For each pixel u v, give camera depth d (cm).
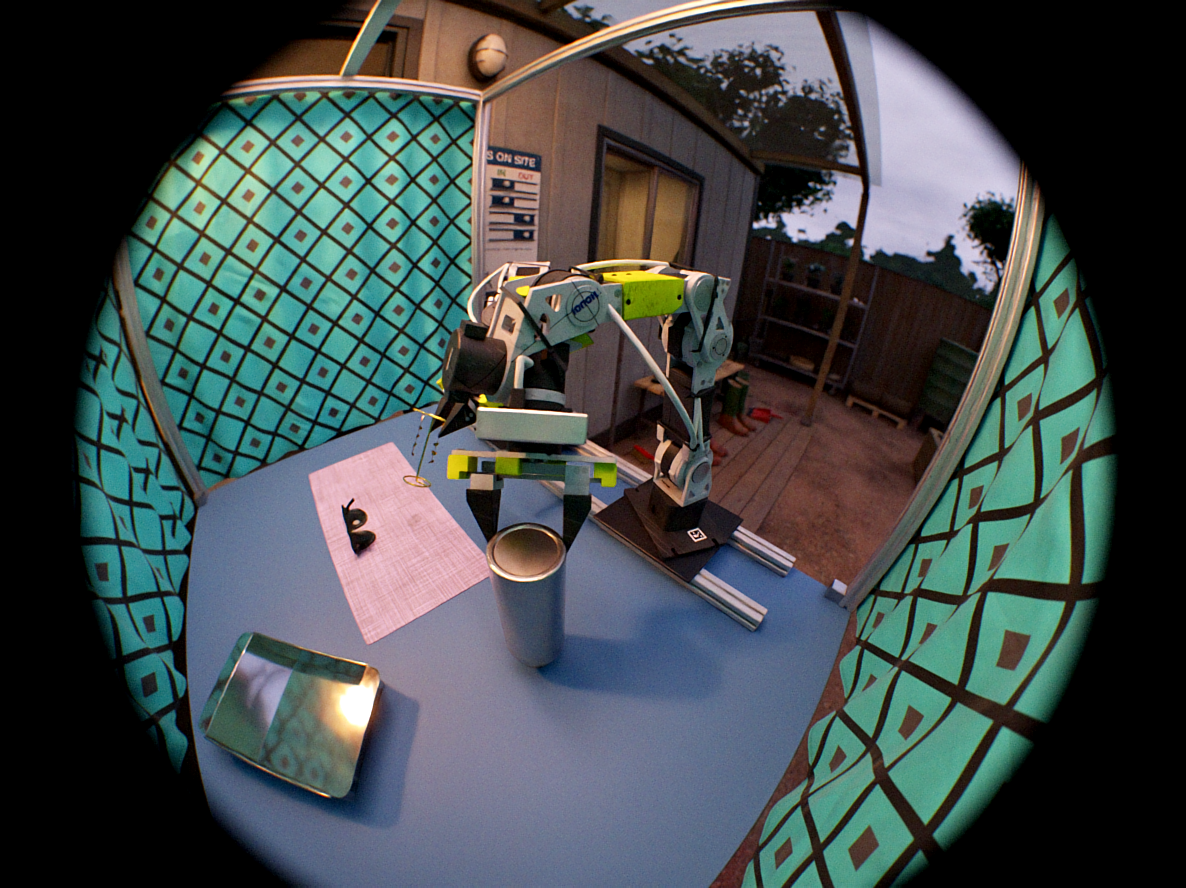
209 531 48.3
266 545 49.5
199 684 25.1
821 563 155.5
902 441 297.3
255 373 61.0
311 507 60.0
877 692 24.3
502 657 41.6
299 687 31.3
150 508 32.4
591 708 36.9
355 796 22.8
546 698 37.5
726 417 272.0
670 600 51.5
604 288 29.6
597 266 34.4
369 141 53.5
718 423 280.4
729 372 255.8
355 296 72.2
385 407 92.5
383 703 33.2
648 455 217.8
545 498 70.0
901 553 41.0
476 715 34.5
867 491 212.6
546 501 69.3
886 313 337.5
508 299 30.6
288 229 51.8
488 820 24.3
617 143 126.5
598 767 30.7
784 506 193.7
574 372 180.0
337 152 49.8
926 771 11.0
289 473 68.2
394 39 48.0
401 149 59.2
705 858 21.4
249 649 29.3
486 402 44.9
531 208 114.4
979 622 15.3
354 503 62.7
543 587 28.7
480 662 40.6
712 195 197.7
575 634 45.7
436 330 93.1
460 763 29.2
